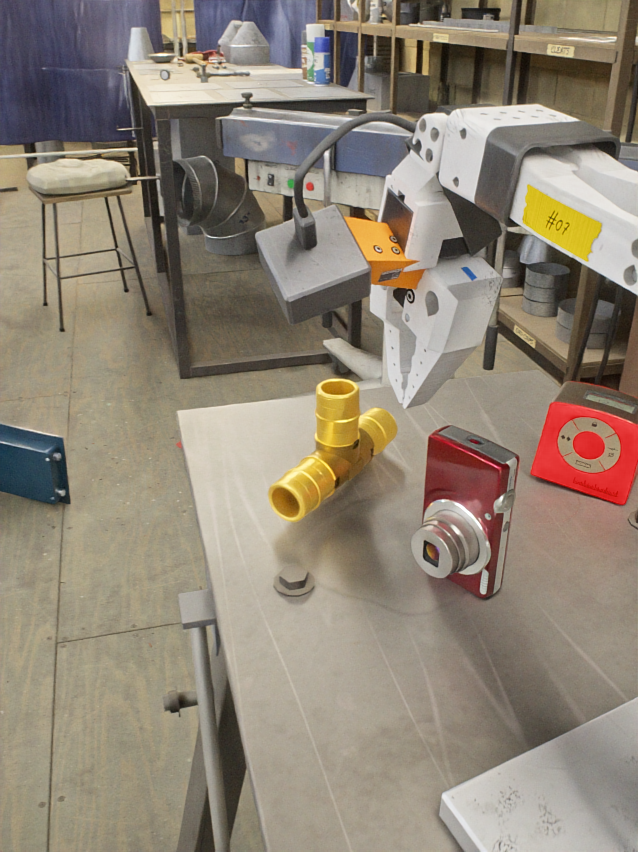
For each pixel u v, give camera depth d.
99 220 4.780
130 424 2.474
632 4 2.051
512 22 2.653
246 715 0.390
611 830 0.315
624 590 0.471
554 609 0.457
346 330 3.164
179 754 1.388
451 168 0.334
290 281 0.349
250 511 0.546
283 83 2.842
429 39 3.359
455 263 0.390
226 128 2.173
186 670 1.566
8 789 1.321
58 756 1.382
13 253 4.171
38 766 1.363
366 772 0.360
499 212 0.311
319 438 0.547
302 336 3.109
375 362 2.435
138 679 1.544
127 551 1.905
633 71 3.261
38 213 4.962
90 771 1.355
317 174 2.090
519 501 0.556
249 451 0.619
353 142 1.954
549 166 0.300
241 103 2.375
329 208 0.364
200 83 2.879
